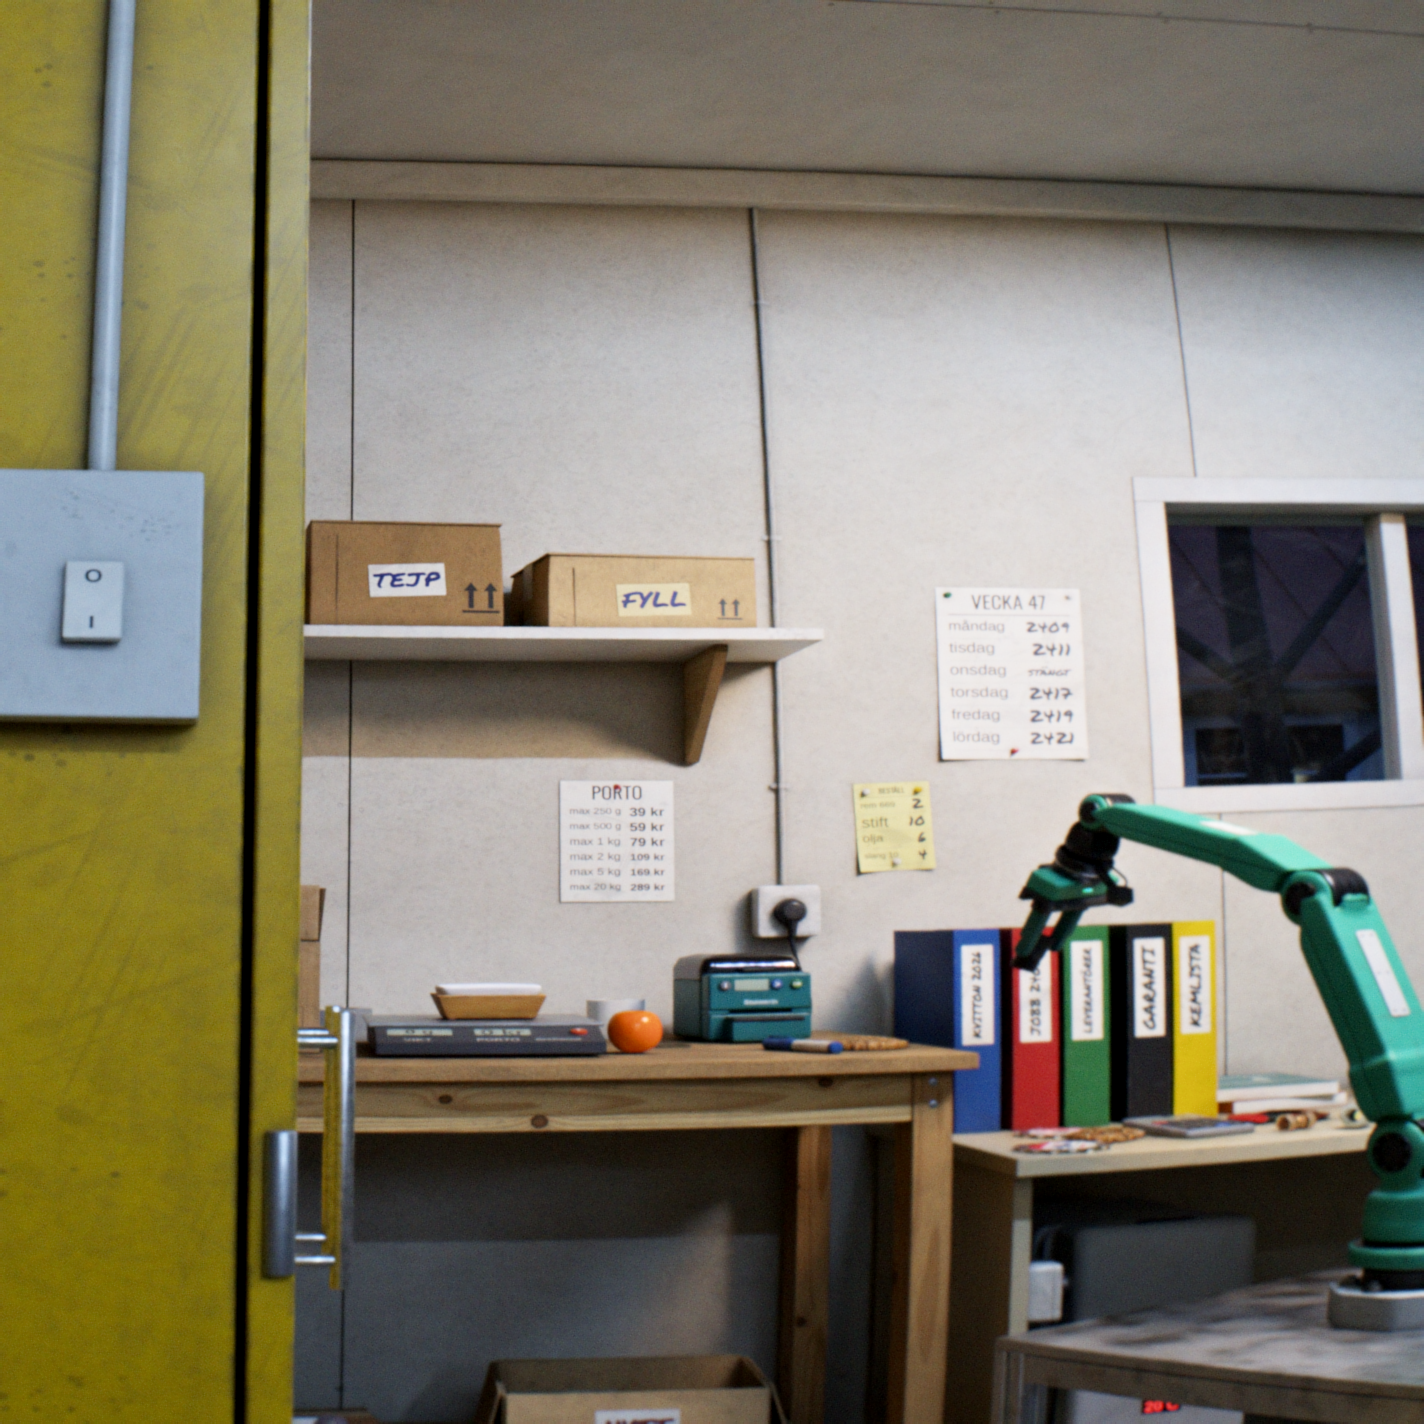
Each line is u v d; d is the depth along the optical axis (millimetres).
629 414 3312
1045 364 3356
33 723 924
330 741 3154
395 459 3282
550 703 3179
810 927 3049
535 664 3195
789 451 3302
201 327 978
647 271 3382
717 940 3081
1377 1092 2060
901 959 3006
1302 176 3355
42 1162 869
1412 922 3104
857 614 3230
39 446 960
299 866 910
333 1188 1219
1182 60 2910
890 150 3301
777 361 3344
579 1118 2412
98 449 947
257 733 926
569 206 3411
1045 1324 2557
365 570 2990
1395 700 3286
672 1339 2904
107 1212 863
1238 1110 2759
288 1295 855
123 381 969
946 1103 2422
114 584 909
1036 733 3180
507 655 3126
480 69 3018
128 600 912
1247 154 3266
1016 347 3363
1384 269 3424
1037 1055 2746
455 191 3370
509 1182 2970
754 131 3235
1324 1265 2889
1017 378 3348
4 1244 858
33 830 910
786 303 3373
